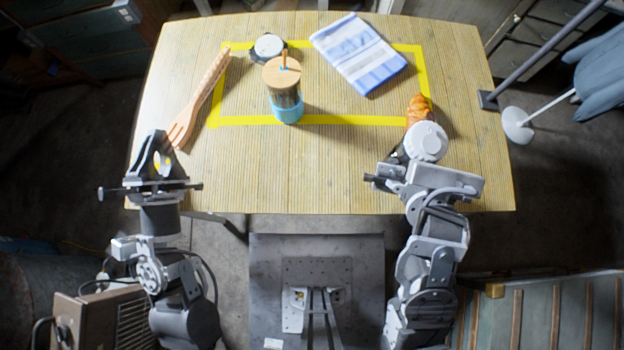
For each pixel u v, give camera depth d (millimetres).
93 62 1274
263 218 1366
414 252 270
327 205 612
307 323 453
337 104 663
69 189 1408
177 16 1421
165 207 327
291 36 710
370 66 671
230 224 1361
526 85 1529
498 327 765
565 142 1442
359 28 695
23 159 1459
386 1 1041
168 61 702
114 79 1566
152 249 315
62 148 1468
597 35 1290
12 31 1566
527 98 1507
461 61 693
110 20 964
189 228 1357
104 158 1446
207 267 384
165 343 335
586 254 1284
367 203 612
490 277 976
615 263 1261
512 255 1302
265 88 675
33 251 1131
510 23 964
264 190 620
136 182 301
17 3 765
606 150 1430
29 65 1269
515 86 1525
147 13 1049
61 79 1413
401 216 1360
